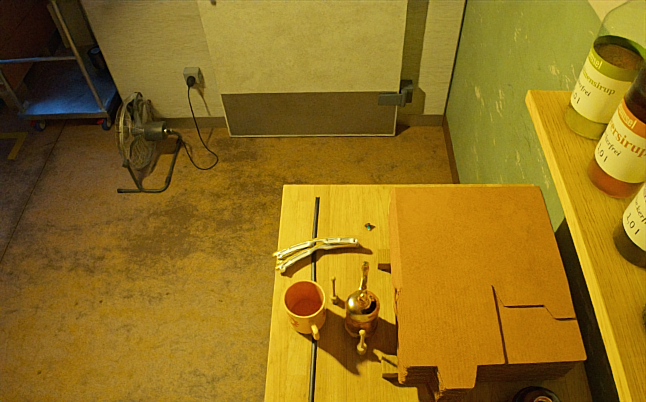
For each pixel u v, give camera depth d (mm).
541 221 1021
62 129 2788
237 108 2476
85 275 2142
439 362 842
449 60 2298
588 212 634
